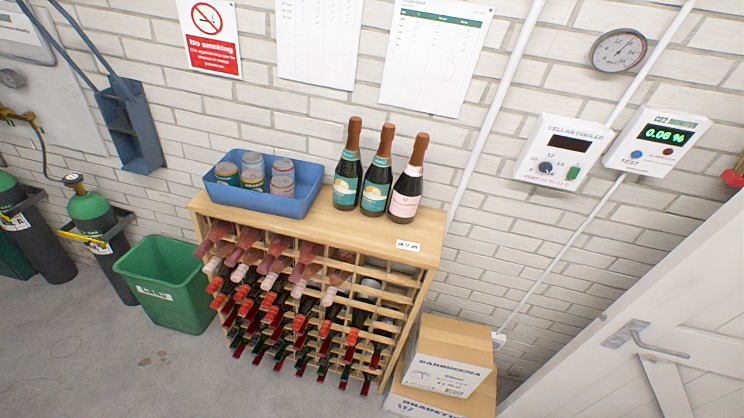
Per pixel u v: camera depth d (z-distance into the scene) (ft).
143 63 3.682
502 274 4.477
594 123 2.953
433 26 2.791
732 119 2.768
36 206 5.980
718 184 3.120
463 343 4.538
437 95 3.141
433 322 4.727
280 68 3.317
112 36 3.547
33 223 5.630
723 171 3.033
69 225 5.116
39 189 5.546
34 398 5.116
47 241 5.939
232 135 4.020
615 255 3.873
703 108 2.763
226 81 3.581
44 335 5.812
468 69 2.940
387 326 4.409
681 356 3.127
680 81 2.690
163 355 5.768
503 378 6.077
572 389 4.258
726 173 2.869
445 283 4.858
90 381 5.363
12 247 6.090
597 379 4.001
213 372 5.650
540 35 2.692
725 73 2.582
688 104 2.768
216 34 3.245
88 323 6.043
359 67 3.170
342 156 3.384
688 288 2.868
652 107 2.763
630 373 3.907
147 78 3.780
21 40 3.737
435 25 2.783
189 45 3.378
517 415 5.041
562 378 4.153
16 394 5.130
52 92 4.130
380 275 3.752
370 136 3.610
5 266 6.254
